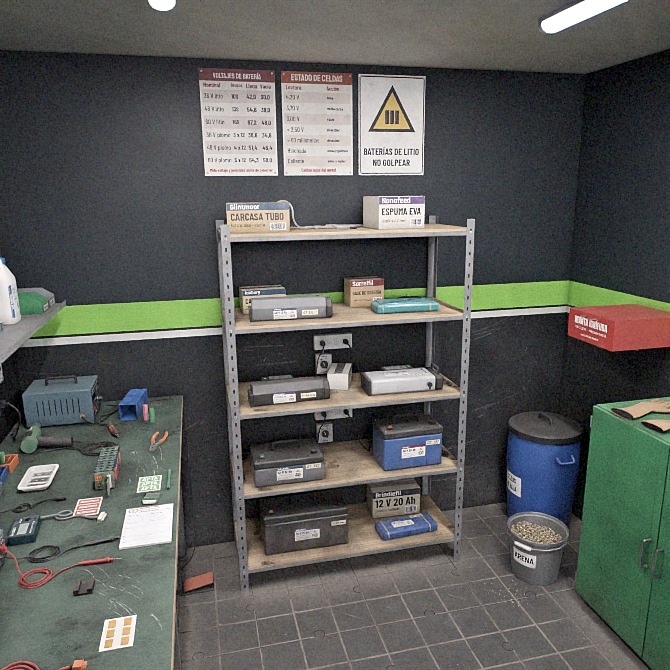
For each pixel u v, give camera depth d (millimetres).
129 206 2671
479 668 2317
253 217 2463
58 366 2756
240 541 2680
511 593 2746
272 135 2746
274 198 2816
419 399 2736
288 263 2904
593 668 2311
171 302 2812
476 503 3500
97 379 2695
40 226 2603
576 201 3195
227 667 2334
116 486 2000
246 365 2971
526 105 3009
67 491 1970
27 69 2456
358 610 2644
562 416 3278
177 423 2543
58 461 2193
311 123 2775
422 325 3152
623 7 1938
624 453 2288
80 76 2508
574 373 3312
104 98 2548
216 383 2956
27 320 2240
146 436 2410
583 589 2603
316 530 2843
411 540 2926
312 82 2734
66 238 2639
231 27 2124
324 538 2864
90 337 2761
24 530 1691
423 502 3282
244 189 2774
